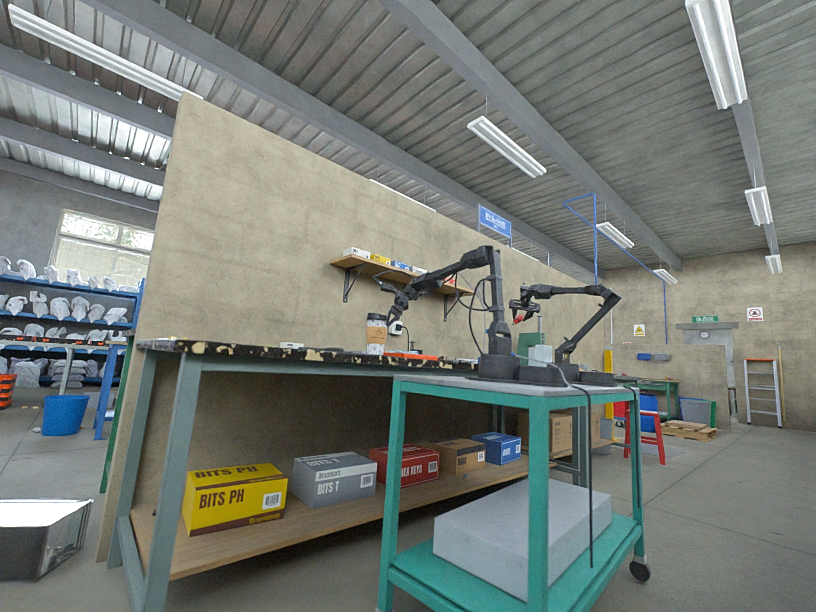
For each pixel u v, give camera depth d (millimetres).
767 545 1787
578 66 3555
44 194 6461
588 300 4424
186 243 1529
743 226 6805
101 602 1081
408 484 1730
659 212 6516
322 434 1890
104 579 1188
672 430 5137
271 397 1724
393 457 1056
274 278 1776
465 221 7488
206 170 1602
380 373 1223
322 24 3268
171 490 800
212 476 1289
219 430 1563
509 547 936
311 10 3143
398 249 2349
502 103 3707
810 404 6978
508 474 2050
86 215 6900
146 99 4425
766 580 1462
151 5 3142
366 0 3049
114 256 7147
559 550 1006
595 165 5192
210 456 1532
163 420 1430
